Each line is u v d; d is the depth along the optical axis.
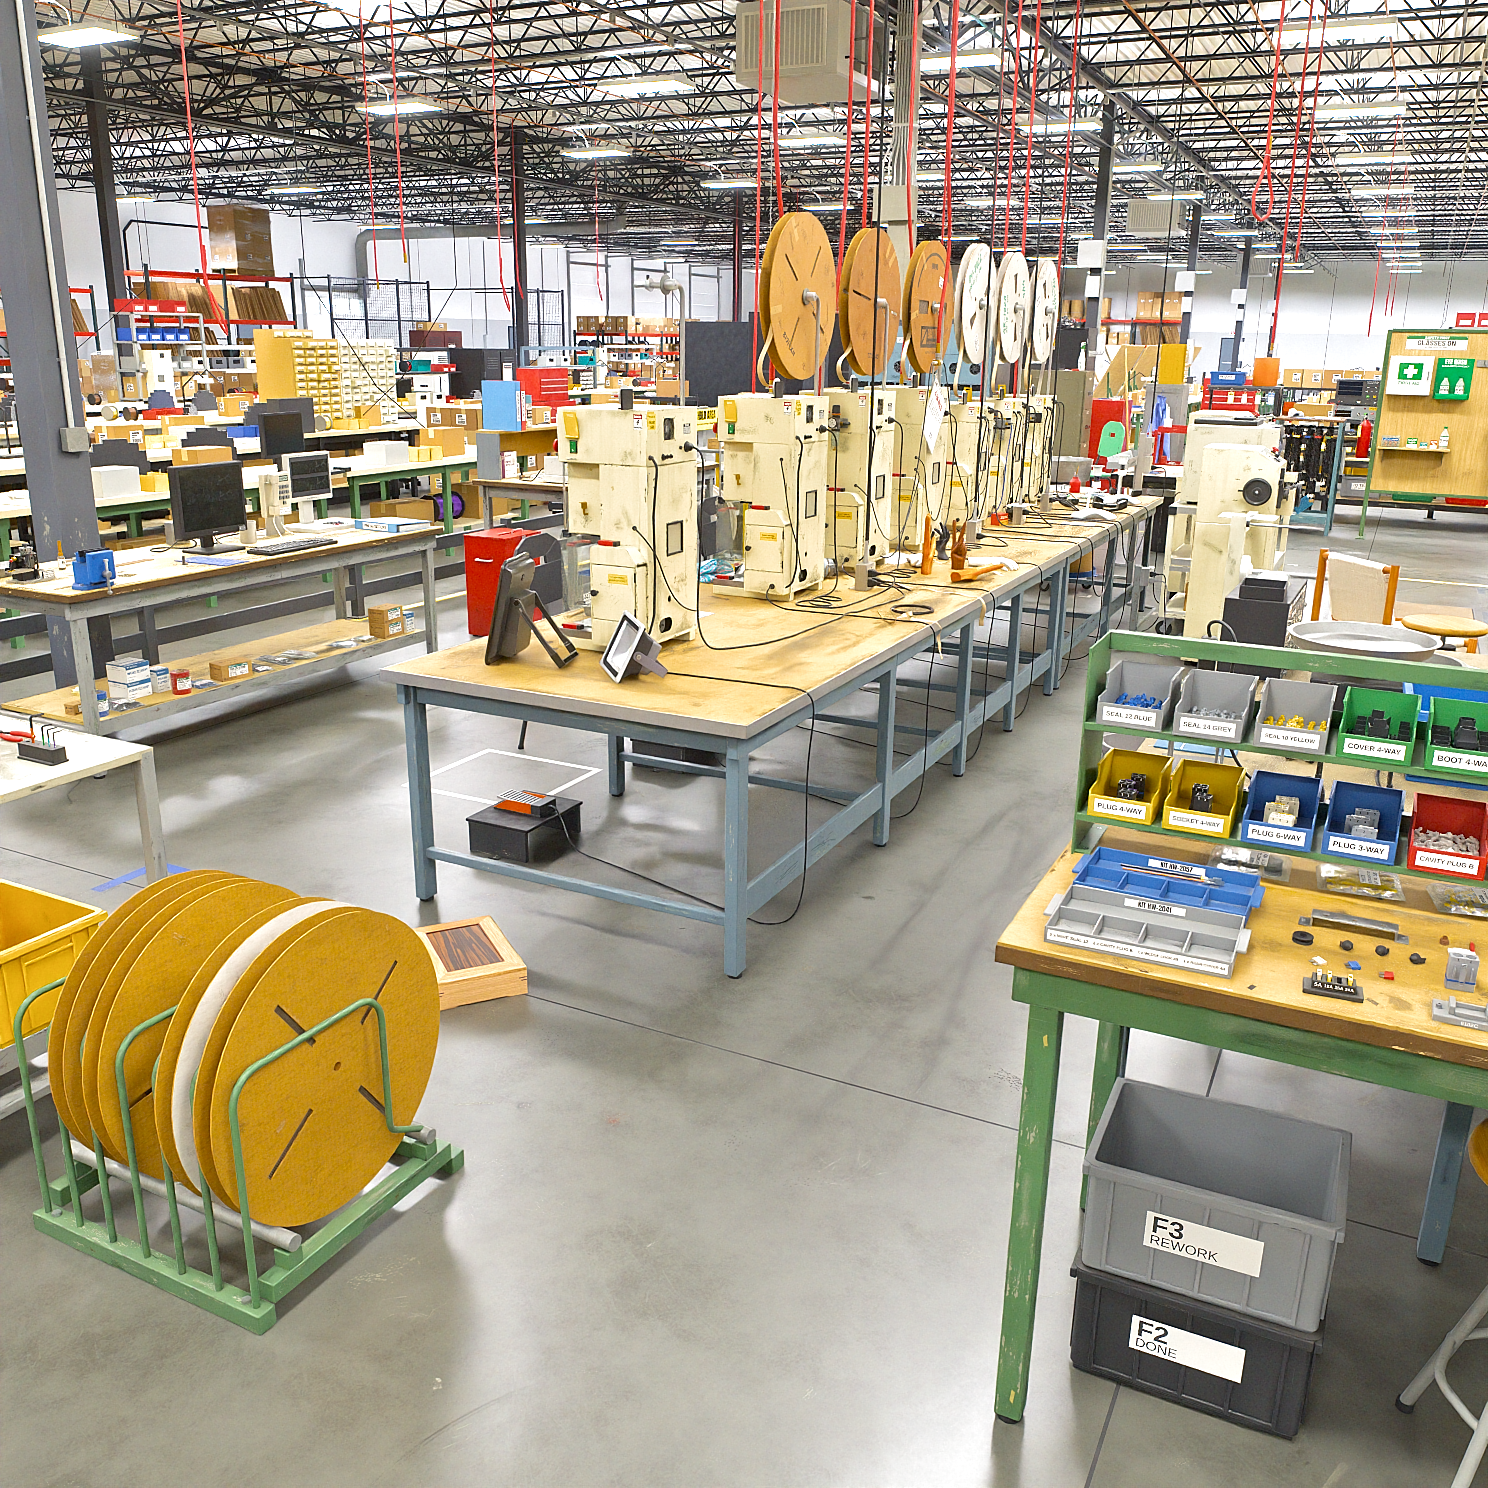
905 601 5.009
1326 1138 2.241
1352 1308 2.422
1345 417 13.561
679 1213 2.671
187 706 5.600
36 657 6.307
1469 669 2.020
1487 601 9.314
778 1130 2.957
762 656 4.109
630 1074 3.175
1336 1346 2.329
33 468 5.926
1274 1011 1.738
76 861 4.401
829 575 5.473
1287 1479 2.051
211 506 5.889
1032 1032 1.951
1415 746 2.052
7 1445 2.079
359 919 2.478
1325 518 12.383
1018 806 5.049
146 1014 2.412
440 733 5.878
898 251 14.292
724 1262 2.530
